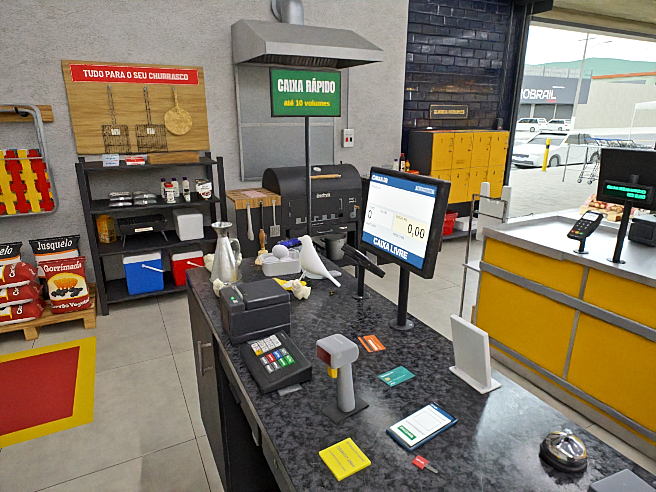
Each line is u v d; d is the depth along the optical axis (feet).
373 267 5.027
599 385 6.935
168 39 11.403
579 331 7.118
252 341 4.167
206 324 4.850
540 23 18.049
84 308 10.419
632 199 6.152
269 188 12.198
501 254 8.374
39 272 10.738
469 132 15.452
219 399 4.860
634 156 6.203
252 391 3.431
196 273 5.938
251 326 4.133
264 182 12.532
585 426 7.155
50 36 10.232
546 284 7.559
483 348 3.272
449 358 3.898
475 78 16.631
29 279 9.597
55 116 10.713
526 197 26.489
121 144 11.455
